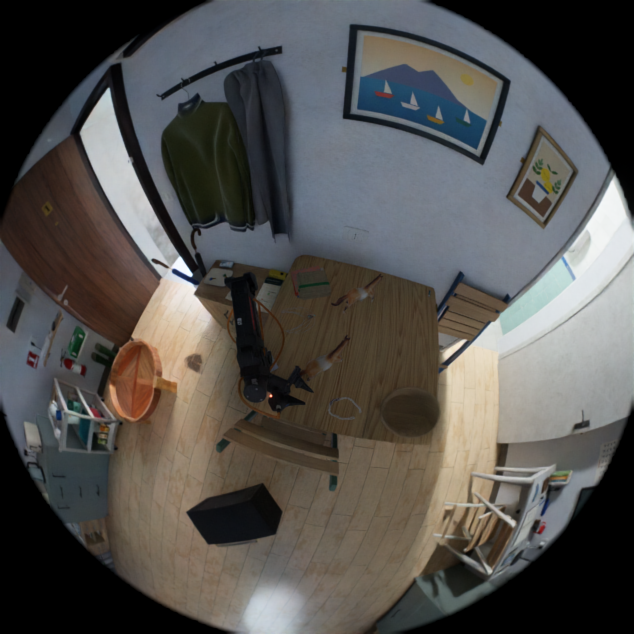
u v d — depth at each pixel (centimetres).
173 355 139.8
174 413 114.2
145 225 133.9
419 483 92.1
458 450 102.1
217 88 27.0
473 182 39.8
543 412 57.6
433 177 46.1
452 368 140.9
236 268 117.7
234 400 126.3
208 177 65.0
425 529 64.7
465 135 27.2
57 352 48.8
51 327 42.8
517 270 56.8
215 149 46.3
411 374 68.4
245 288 51.9
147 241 144.7
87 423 54.9
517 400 93.8
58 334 51.5
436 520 68.0
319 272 90.7
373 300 85.8
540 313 91.4
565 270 62.1
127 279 128.5
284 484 96.1
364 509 84.5
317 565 52.0
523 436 68.2
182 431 107.7
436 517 69.9
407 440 55.2
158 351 140.1
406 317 81.7
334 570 47.7
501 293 73.0
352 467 104.0
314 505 87.5
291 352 72.7
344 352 73.2
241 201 68.3
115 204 85.8
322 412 61.5
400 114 31.0
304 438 79.4
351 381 67.4
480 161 31.2
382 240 78.4
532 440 56.0
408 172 48.5
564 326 56.4
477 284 76.8
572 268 52.1
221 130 39.7
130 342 114.1
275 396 45.9
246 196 69.3
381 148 44.3
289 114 39.2
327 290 86.7
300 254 101.3
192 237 93.4
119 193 84.5
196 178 62.4
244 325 49.6
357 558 55.5
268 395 64.0
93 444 58.2
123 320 130.7
